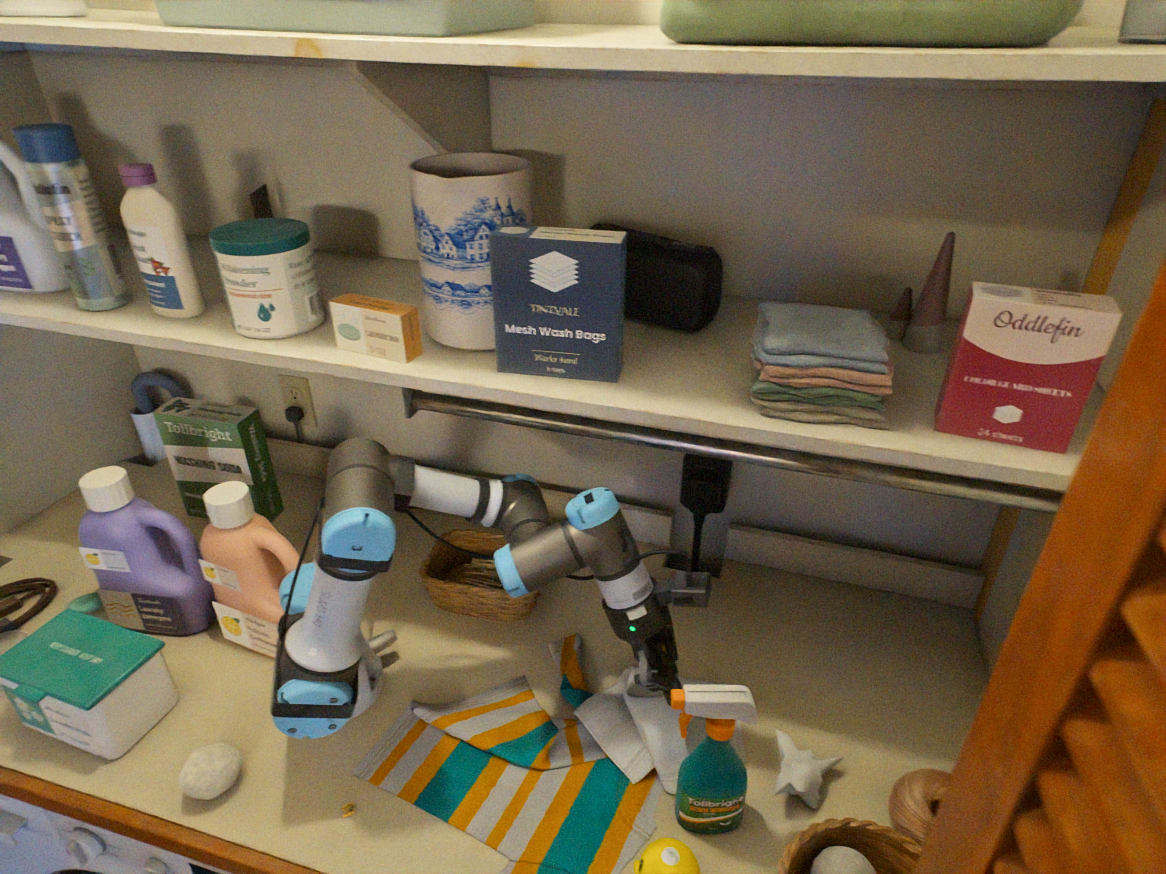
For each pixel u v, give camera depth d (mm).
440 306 934
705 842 898
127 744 999
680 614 1220
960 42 616
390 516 799
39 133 950
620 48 655
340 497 796
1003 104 927
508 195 871
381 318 910
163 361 1593
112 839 1014
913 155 982
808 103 988
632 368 921
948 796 374
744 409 832
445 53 702
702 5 645
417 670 1119
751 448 891
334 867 874
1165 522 228
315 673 853
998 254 1010
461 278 902
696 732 1015
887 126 975
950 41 616
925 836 871
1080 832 265
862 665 1132
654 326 1036
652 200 1112
